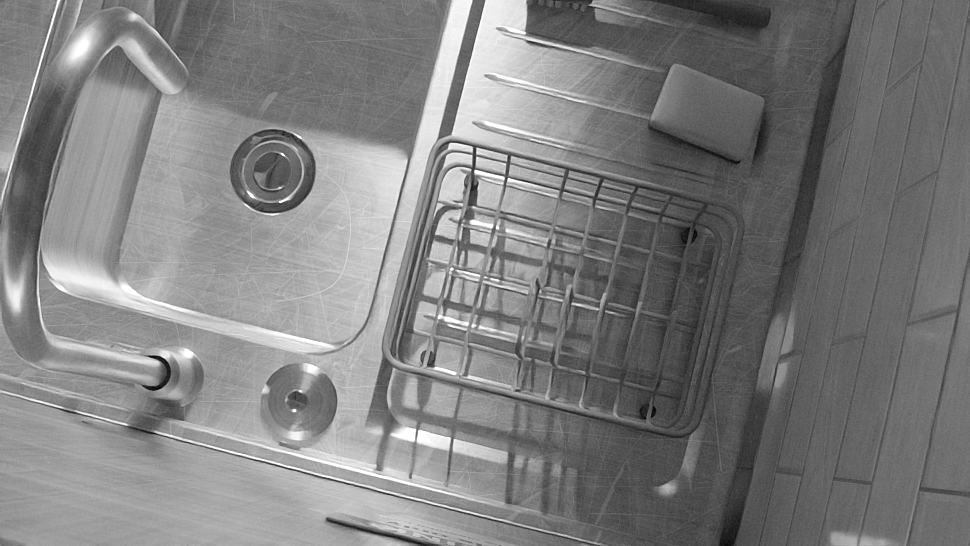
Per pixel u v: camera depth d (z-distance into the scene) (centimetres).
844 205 114.9
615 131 129.4
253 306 147.7
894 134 102.9
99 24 83.2
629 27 130.3
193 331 127.2
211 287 147.9
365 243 148.3
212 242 148.3
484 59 130.0
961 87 87.5
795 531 104.2
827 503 96.7
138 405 126.6
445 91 129.1
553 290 125.7
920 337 84.0
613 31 130.2
